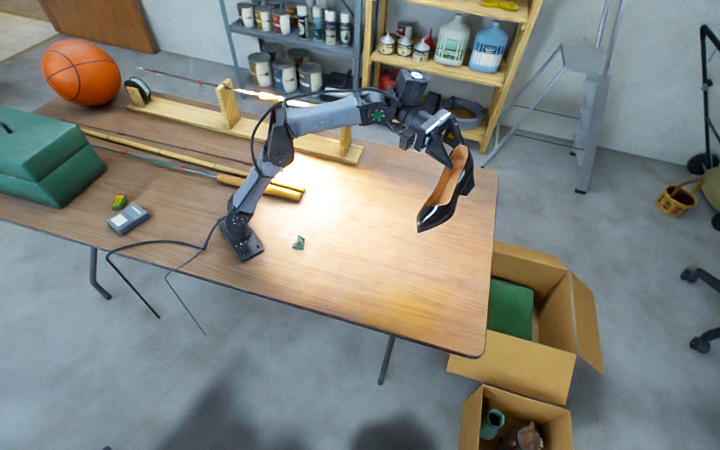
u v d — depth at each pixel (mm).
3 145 1031
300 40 2422
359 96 843
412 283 1063
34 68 2919
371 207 1242
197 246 1088
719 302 1984
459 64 2339
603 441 1501
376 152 1431
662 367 1723
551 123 2796
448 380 1610
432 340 957
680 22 2131
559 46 2159
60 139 1074
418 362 1650
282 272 1053
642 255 2156
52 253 1864
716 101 2384
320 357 1631
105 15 3008
